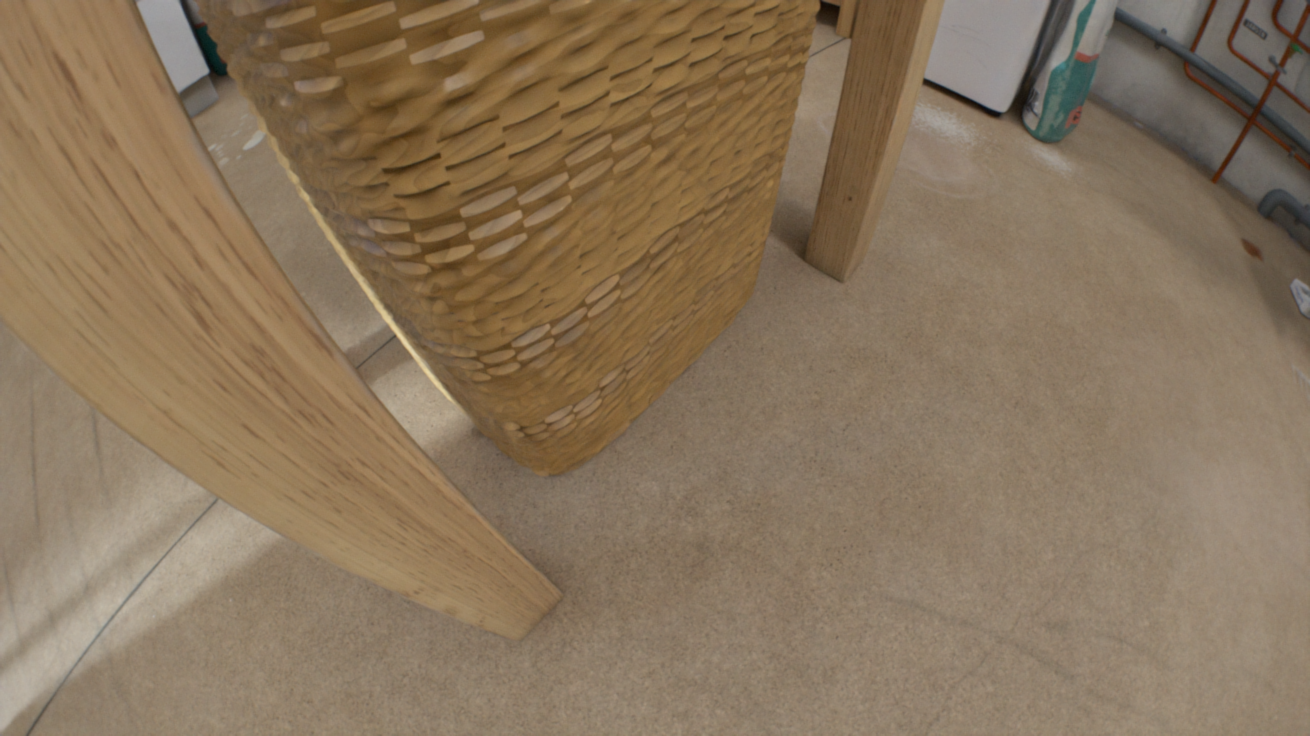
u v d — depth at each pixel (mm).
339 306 619
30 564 358
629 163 275
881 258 666
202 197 82
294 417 132
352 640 395
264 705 345
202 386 101
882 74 425
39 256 53
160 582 394
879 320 607
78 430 490
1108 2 614
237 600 400
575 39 193
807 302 621
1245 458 483
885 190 557
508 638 381
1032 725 349
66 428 489
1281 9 538
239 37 153
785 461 509
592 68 210
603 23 199
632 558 455
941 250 679
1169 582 408
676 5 221
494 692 382
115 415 81
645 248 344
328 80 152
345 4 130
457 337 292
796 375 564
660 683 393
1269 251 754
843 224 577
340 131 174
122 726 286
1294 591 364
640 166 288
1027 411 537
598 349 379
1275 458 477
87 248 63
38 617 321
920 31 375
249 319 106
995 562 443
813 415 537
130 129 61
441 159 195
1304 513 422
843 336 594
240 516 452
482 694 380
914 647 403
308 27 131
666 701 384
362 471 166
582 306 329
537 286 286
